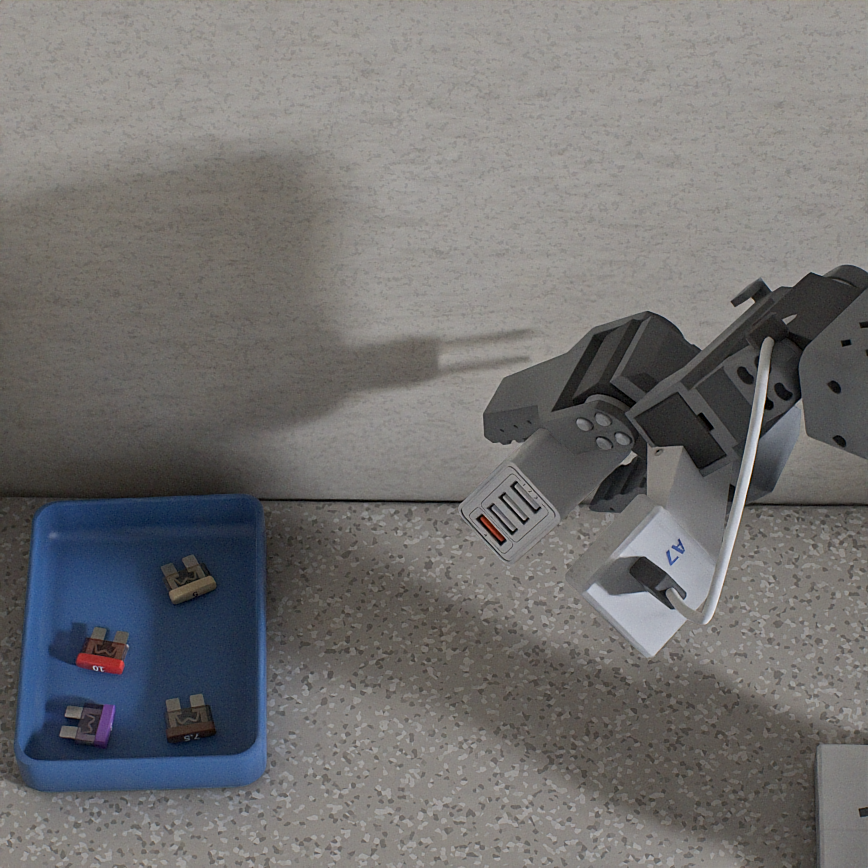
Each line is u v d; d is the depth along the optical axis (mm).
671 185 832
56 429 936
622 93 801
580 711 885
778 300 703
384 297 877
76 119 815
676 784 861
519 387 810
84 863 840
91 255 864
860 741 873
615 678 895
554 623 914
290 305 881
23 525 951
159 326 891
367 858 841
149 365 907
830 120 806
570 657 902
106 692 889
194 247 860
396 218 847
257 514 925
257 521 923
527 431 810
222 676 894
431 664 901
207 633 909
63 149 825
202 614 915
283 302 880
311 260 863
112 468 953
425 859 841
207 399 921
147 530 942
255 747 849
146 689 890
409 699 890
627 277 866
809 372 670
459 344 894
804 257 856
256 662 876
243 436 936
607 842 844
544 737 877
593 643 907
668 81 796
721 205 838
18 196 842
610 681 894
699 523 715
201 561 933
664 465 723
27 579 904
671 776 864
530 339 891
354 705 888
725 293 871
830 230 845
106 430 936
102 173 833
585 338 796
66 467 953
